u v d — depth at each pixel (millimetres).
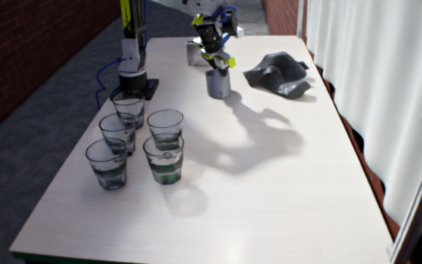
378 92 758
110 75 3250
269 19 4181
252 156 863
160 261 610
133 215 709
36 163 2113
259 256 611
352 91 937
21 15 2788
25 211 1753
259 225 673
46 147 2262
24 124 2542
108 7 4802
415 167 579
